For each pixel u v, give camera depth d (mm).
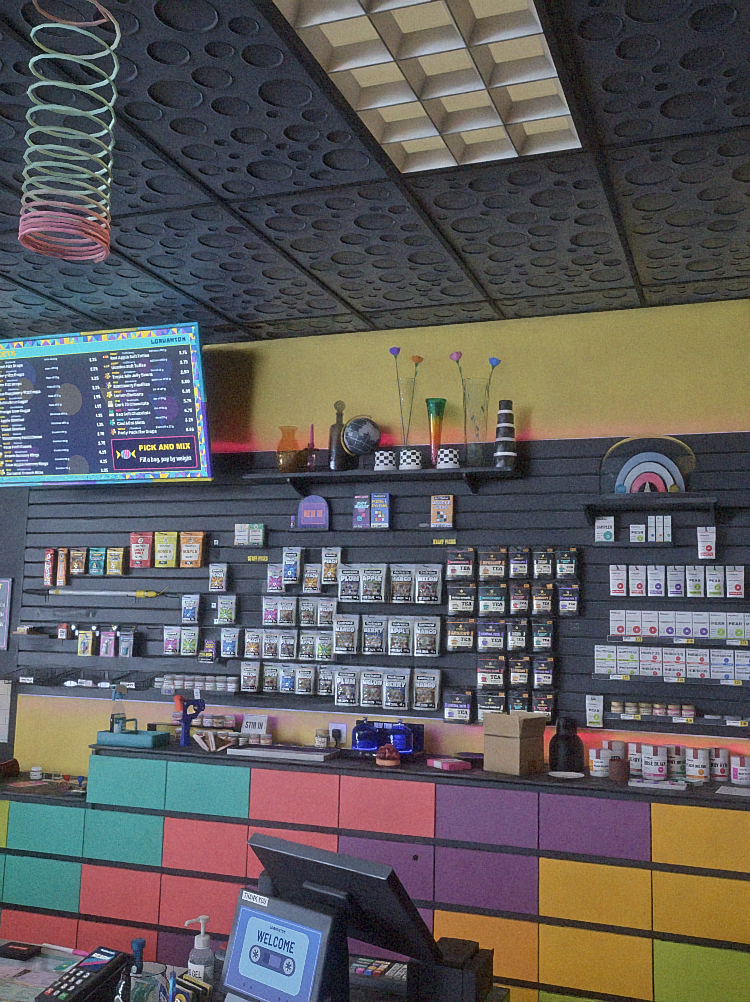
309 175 3046
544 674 4098
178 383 4481
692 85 2502
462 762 3901
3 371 4803
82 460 4720
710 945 3433
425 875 3762
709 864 3423
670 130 2728
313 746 4459
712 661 3862
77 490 5106
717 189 3095
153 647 4837
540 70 2463
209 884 4069
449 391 4481
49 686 5021
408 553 4436
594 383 4254
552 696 4093
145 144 2866
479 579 4254
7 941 2307
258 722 4511
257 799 4040
